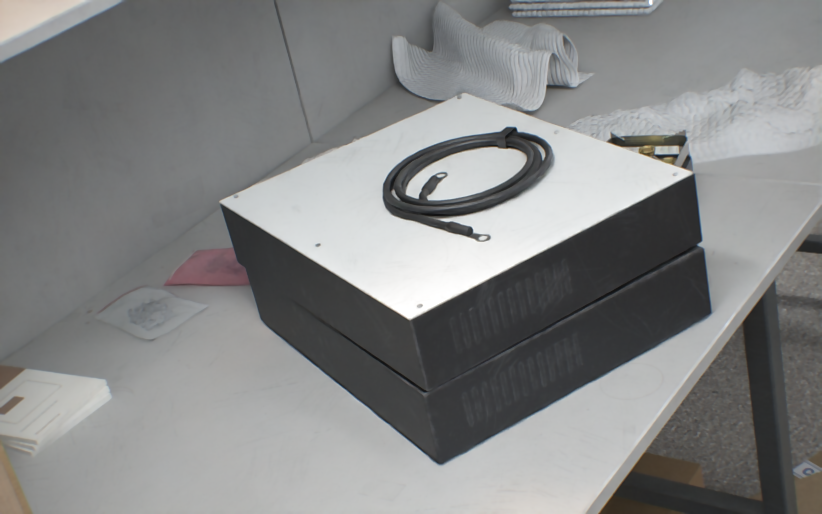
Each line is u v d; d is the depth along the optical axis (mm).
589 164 1536
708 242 1703
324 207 1580
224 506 1422
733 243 1689
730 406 3057
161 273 1945
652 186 1456
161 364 1713
